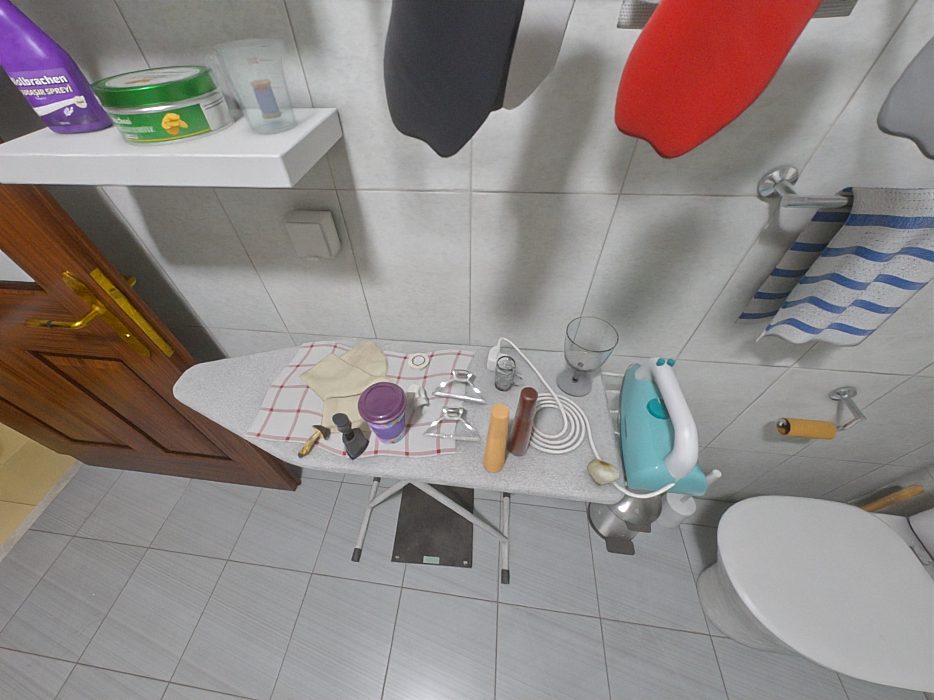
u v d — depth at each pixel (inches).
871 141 19.58
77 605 49.03
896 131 9.59
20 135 25.95
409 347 33.14
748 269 26.07
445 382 28.35
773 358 32.04
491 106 10.01
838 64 17.52
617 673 42.08
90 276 26.55
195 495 58.71
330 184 25.55
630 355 34.16
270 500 57.62
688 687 41.04
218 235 30.20
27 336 33.83
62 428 50.99
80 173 18.62
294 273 32.19
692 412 39.37
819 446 40.86
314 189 25.99
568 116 20.60
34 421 50.45
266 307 36.03
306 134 18.63
